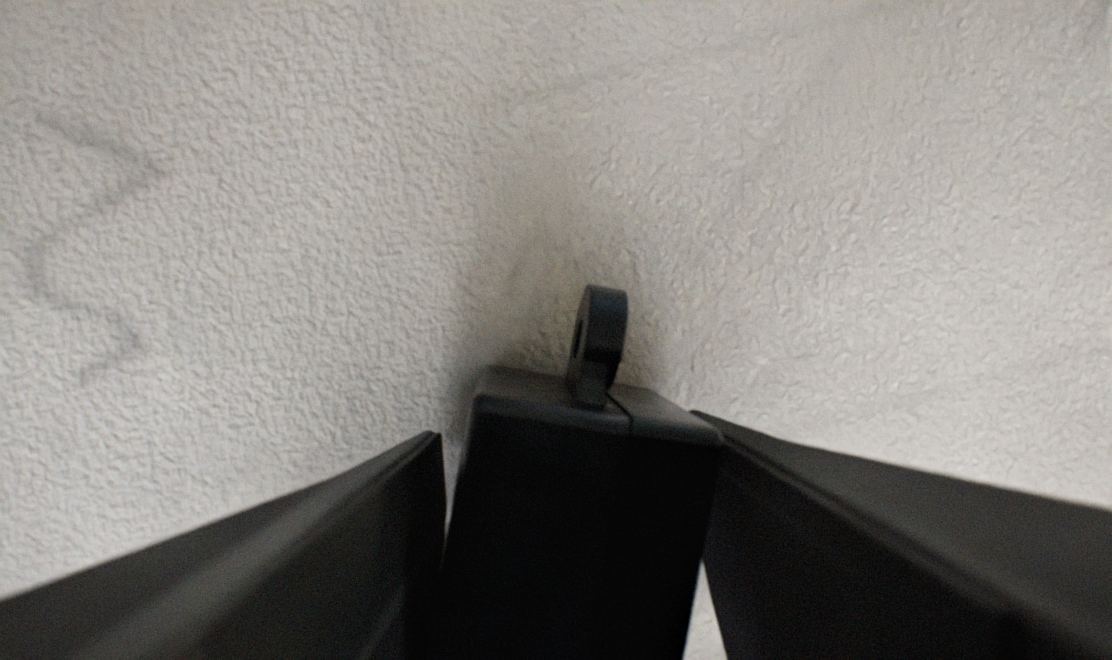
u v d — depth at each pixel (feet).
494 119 0.354
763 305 0.366
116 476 0.347
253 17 0.345
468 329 0.356
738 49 0.362
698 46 0.360
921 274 0.371
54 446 0.344
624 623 0.240
